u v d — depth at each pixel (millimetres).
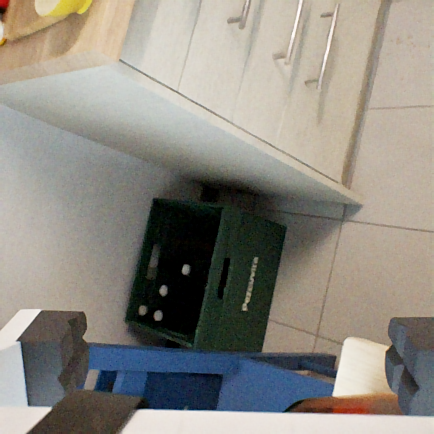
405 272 1224
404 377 106
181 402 1404
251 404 902
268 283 1454
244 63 935
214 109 892
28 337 101
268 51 981
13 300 1257
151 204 1507
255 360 932
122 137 1215
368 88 1408
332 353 1305
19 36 851
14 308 1261
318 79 1053
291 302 1427
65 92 923
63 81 854
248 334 1404
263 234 1418
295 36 967
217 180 1521
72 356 111
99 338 1458
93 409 64
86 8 708
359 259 1315
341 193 1246
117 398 68
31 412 65
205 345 1275
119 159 1439
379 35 1422
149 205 1537
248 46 938
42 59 775
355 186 1374
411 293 1202
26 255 1268
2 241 1220
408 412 102
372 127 1381
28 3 824
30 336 101
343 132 1219
